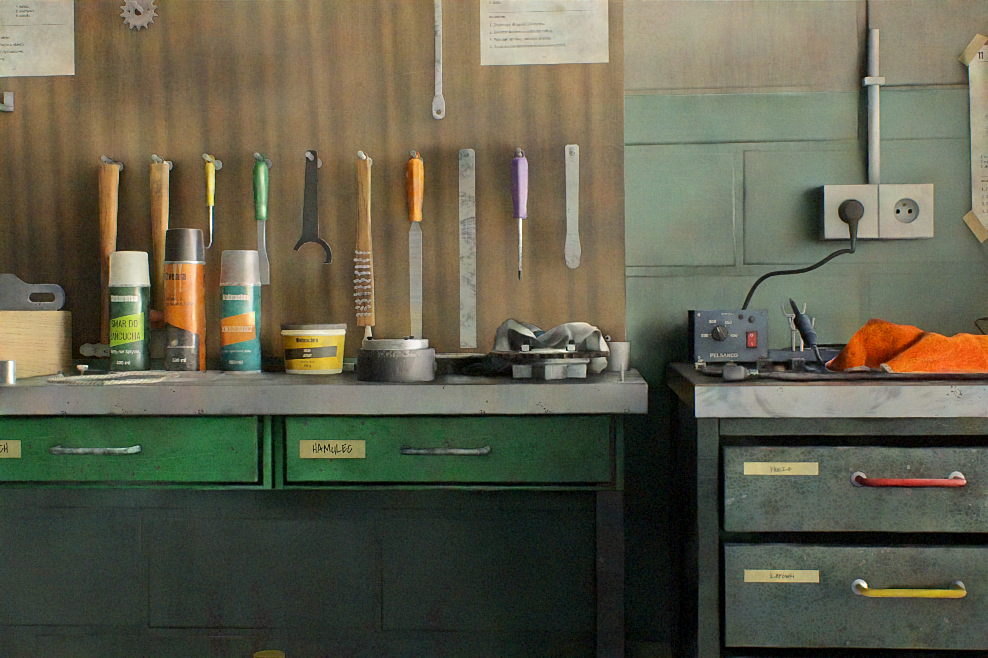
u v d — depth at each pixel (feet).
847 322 7.034
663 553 7.125
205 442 5.883
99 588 7.385
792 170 7.047
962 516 4.960
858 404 4.961
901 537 6.763
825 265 7.043
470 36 7.121
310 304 7.209
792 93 7.042
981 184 6.948
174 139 7.262
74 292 7.317
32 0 7.317
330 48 7.185
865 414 4.959
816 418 5.052
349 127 7.181
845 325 7.035
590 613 7.161
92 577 7.387
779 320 7.062
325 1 7.184
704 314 6.554
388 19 7.157
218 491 7.325
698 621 5.095
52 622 7.409
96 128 7.297
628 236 7.121
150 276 7.281
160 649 7.358
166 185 7.103
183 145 7.258
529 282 7.109
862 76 7.017
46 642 7.413
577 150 6.931
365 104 7.172
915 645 4.979
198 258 6.808
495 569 7.199
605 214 7.072
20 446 5.952
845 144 7.028
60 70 7.308
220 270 7.248
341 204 7.189
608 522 5.795
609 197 7.069
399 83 7.156
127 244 7.290
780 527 5.016
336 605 7.274
